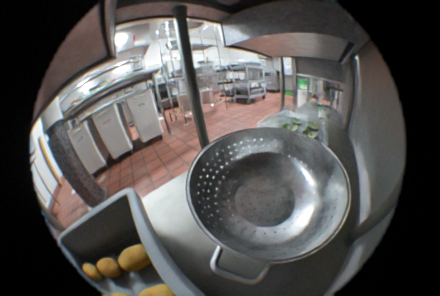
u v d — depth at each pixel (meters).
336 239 0.107
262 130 0.339
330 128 0.552
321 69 0.528
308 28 0.124
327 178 0.184
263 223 0.211
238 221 0.220
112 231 0.165
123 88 1.217
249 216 0.234
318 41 0.166
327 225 0.096
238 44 0.366
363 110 0.271
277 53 0.484
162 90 3.058
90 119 0.768
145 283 0.086
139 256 0.129
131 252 0.129
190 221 0.263
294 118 0.714
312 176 0.239
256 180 0.324
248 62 1.924
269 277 0.108
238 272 0.136
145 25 1.266
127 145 1.074
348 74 0.459
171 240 0.213
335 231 0.065
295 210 0.211
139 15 0.116
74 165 0.352
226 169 0.335
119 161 1.071
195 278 0.128
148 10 0.113
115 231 0.172
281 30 0.189
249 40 0.312
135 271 0.100
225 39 0.345
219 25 0.307
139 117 1.082
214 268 0.081
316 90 1.409
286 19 0.147
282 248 0.121
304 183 0.250
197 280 0.123
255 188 0.300
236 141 0.344
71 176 0.308
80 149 0.628
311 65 0.578
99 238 0.126
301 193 0.238
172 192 0.356
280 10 0.132
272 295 0.062
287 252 0.092
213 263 0.088
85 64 0.085
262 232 0.186
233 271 0.140
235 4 0.184
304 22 0.116
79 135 0.592
